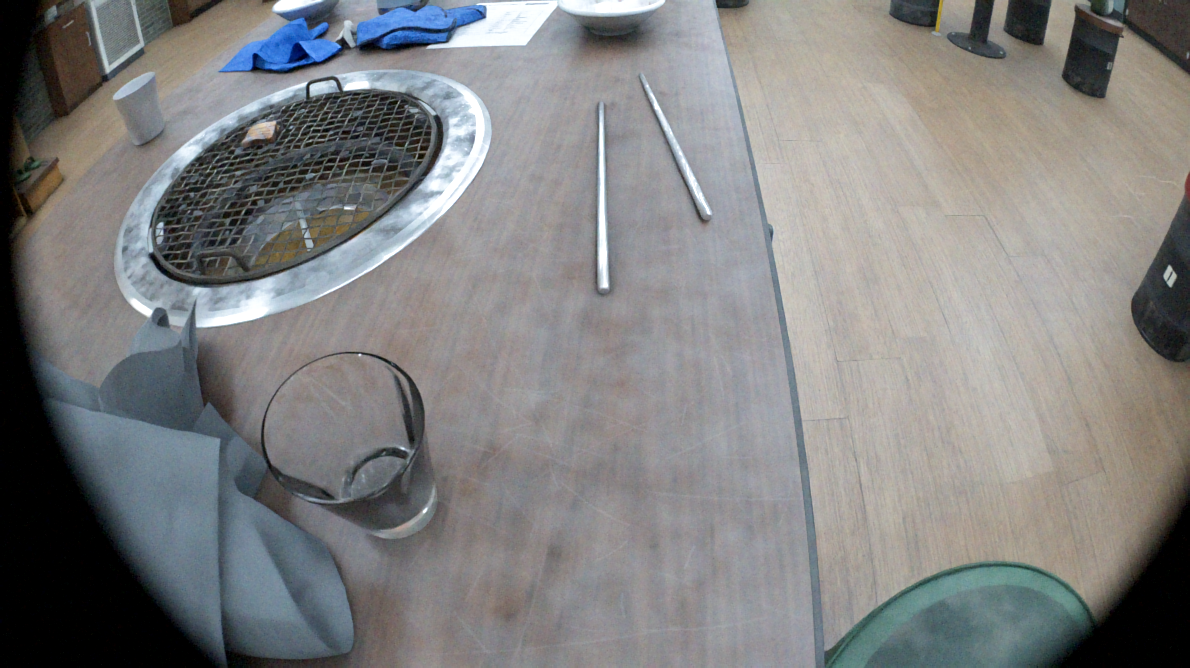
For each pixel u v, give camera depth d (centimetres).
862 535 81.2
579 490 22.2
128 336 26.6
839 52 255.3
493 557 19.3
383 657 14.7
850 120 200.3
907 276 134.1
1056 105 219.9
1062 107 218.6
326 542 18.7
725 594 18.0
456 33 68.4
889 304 126.8
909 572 73.3
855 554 78.3
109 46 312.8
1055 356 107.1
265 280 32.0
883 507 85.2
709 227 36.5
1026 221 149.7
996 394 101.7
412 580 18.0
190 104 58.4
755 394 26.1
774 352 28.2
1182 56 304.6
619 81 54.5
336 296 31.5
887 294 129.6
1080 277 127.6
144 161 46.7
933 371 109.3
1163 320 97.7
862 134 191.9
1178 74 295.5
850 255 141.5
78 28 266.6
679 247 35.0
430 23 65.6
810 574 18.4
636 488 22.3
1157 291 101.3
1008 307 122.1
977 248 141.2
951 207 156.7
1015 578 35.2
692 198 39.1
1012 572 36.0
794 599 17.5
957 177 169.8
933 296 127.8
